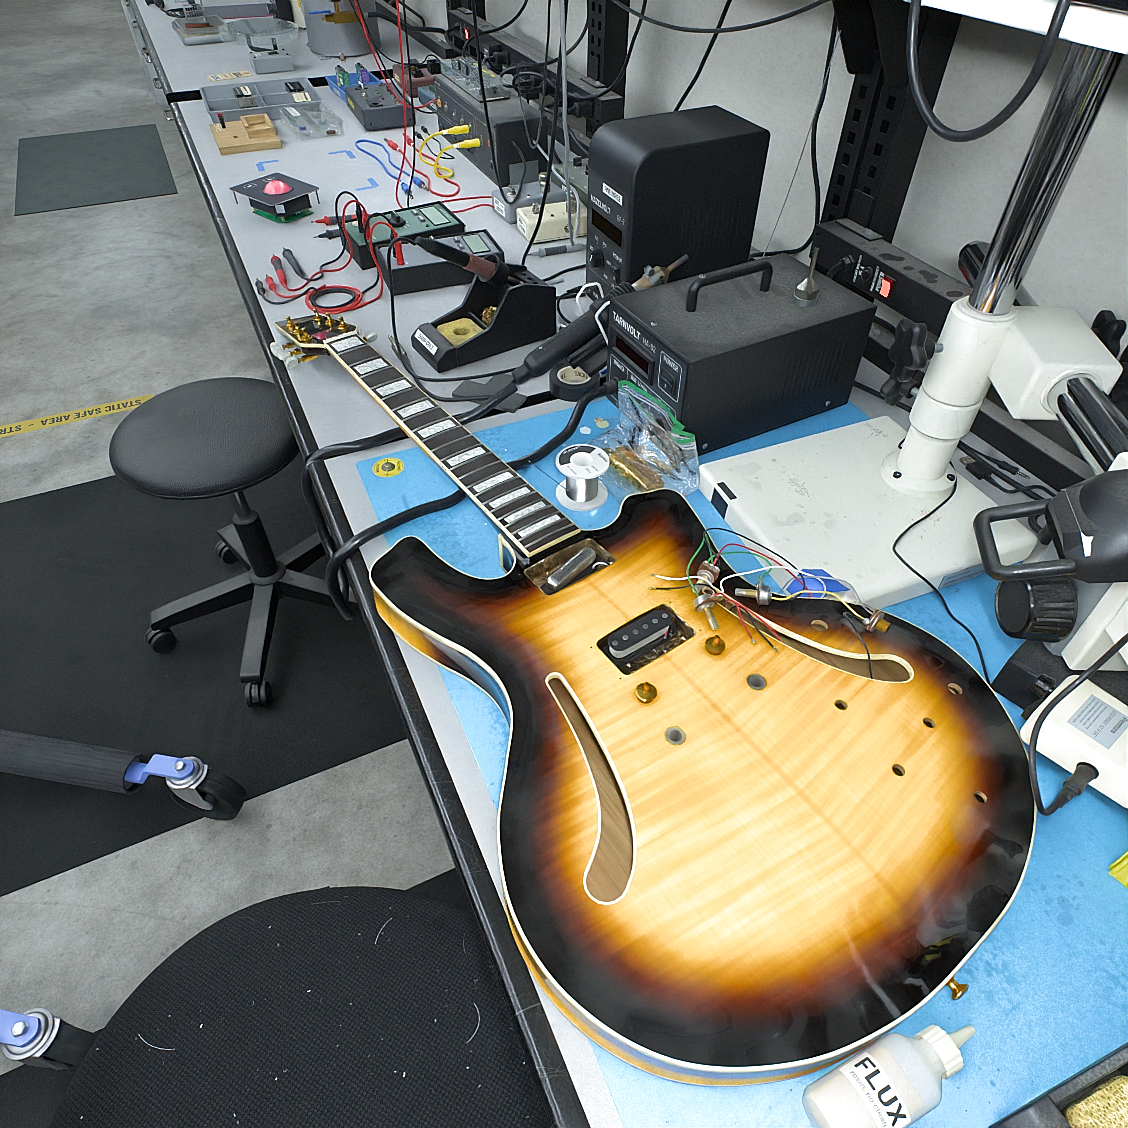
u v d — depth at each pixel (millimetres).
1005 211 620
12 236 3209
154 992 783
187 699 1589
